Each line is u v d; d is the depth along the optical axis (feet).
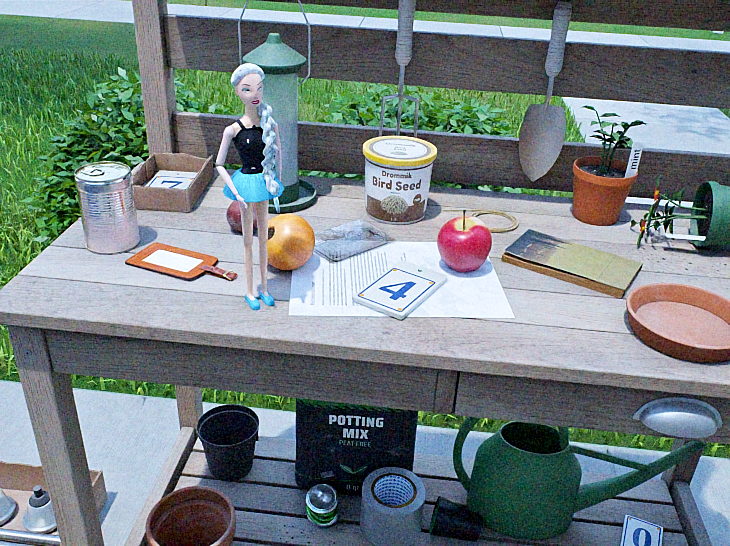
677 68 3.694
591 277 3.117
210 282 3.026
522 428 4.642
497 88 3.844
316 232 3.497
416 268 3.158
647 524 4.700
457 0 3.645
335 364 2.824
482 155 4.039
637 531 4.643
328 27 3.782
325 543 4.479
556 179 4.063
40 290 2.907
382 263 3.242
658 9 3.564
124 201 3.127
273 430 6.500
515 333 2.791
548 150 3.889
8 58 17.704
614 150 3.641
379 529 4.396
